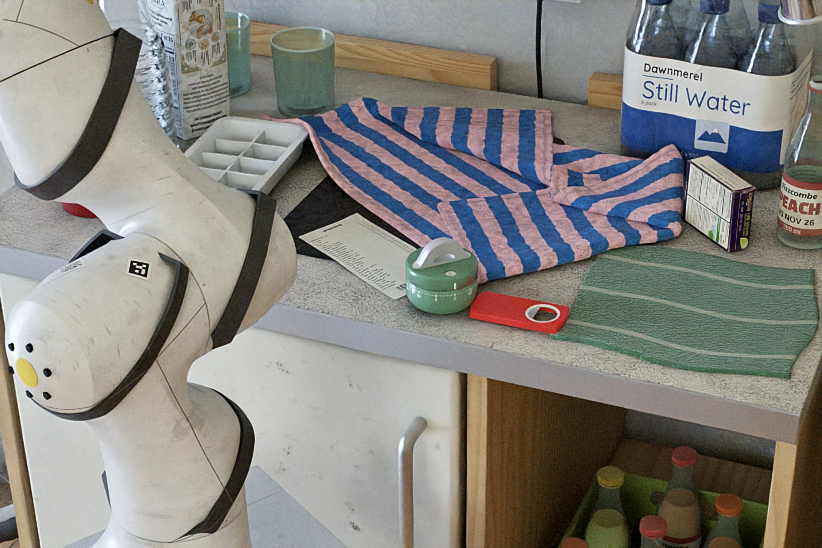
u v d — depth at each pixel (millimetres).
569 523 2073
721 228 1712
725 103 1799
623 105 1868
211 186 1239
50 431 1886
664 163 1825
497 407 1663
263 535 1520
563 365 1531
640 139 1865
